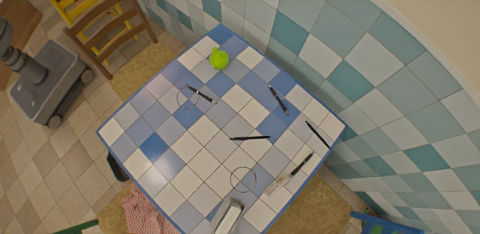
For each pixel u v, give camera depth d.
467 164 0.474
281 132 0.719
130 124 0.698
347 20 0.520
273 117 0.734
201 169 0.667
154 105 0.724
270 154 0.694
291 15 0.663
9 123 1.364
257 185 0.661
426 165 0.644
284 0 0.631
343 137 0.990
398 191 0.918
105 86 1.526
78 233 0.675
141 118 0.707
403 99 0.555
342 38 0.582
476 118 0.375
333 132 0.729
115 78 1.064
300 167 0.673
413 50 0.425
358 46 0.558
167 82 0.754
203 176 0.660
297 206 0.919
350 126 0.881
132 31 0.977
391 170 0.853
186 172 0.661
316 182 0.953
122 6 1.806
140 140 0.683
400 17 0.390
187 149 0.684
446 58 0.360
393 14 0.399
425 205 0.797
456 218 0.652
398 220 1.132
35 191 1.219
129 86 1.056
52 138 1.364
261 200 0.646
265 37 0.866
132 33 0.987
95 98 1.490
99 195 1.271
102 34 0.858
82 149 1.360
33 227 1.128
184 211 0.622
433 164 0.609
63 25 1.722
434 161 0.597
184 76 0.765
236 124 0.719
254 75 0.781
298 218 0.905
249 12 0.807
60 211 1.200
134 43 1.664
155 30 1.715
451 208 0.649
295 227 0.890
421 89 0.479
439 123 0.492
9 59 0.899
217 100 0.742
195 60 0.789
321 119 0.742
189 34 1.436
